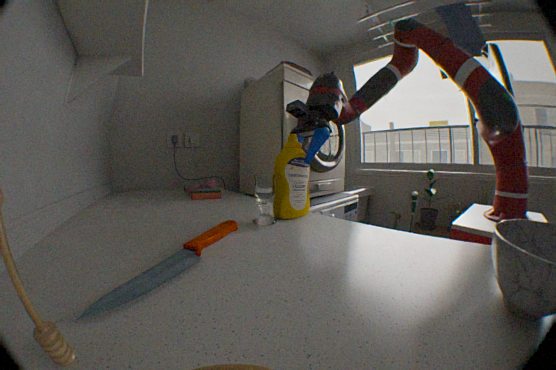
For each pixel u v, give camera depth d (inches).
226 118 41.18
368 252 7.90
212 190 23.51
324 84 17.04
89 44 7.30
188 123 35.53
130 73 14.42
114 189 26.29
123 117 26.55
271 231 11.84
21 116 2.88
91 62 8.92
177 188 34.32
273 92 28.70
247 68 43.71
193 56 34.18
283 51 51.58
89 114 14.31
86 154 14.69
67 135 9.49
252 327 3.77
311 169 31.68
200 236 9.05
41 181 5.65
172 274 5.57
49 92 5.30
